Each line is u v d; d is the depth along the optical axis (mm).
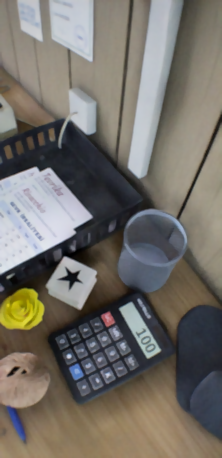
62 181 503
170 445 281
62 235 436
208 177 302
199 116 270
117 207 472
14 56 664
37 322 337
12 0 502
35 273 390
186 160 322
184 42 235
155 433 289
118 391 318
